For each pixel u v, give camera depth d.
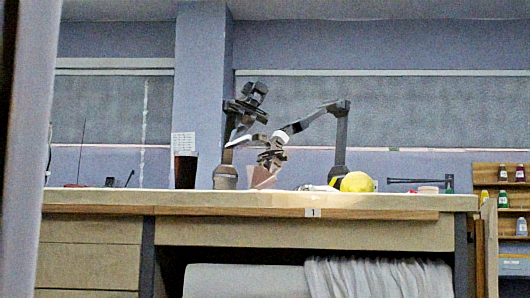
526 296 5.615
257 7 5.829
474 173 5.774
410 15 5.883
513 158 5.778
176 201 3.070
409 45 5.903
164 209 3.045
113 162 6.050
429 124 5.824
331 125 5.890
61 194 3.117
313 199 3.016
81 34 6.156
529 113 5.763
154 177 6.002
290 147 6.082
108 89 6.086
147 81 5.760
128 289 3.062
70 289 3.338
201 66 5.668
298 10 5.859
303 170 5.906
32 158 0.887
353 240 3.014
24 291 0.874
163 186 5.984
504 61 5.818
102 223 3.114
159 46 6.082
